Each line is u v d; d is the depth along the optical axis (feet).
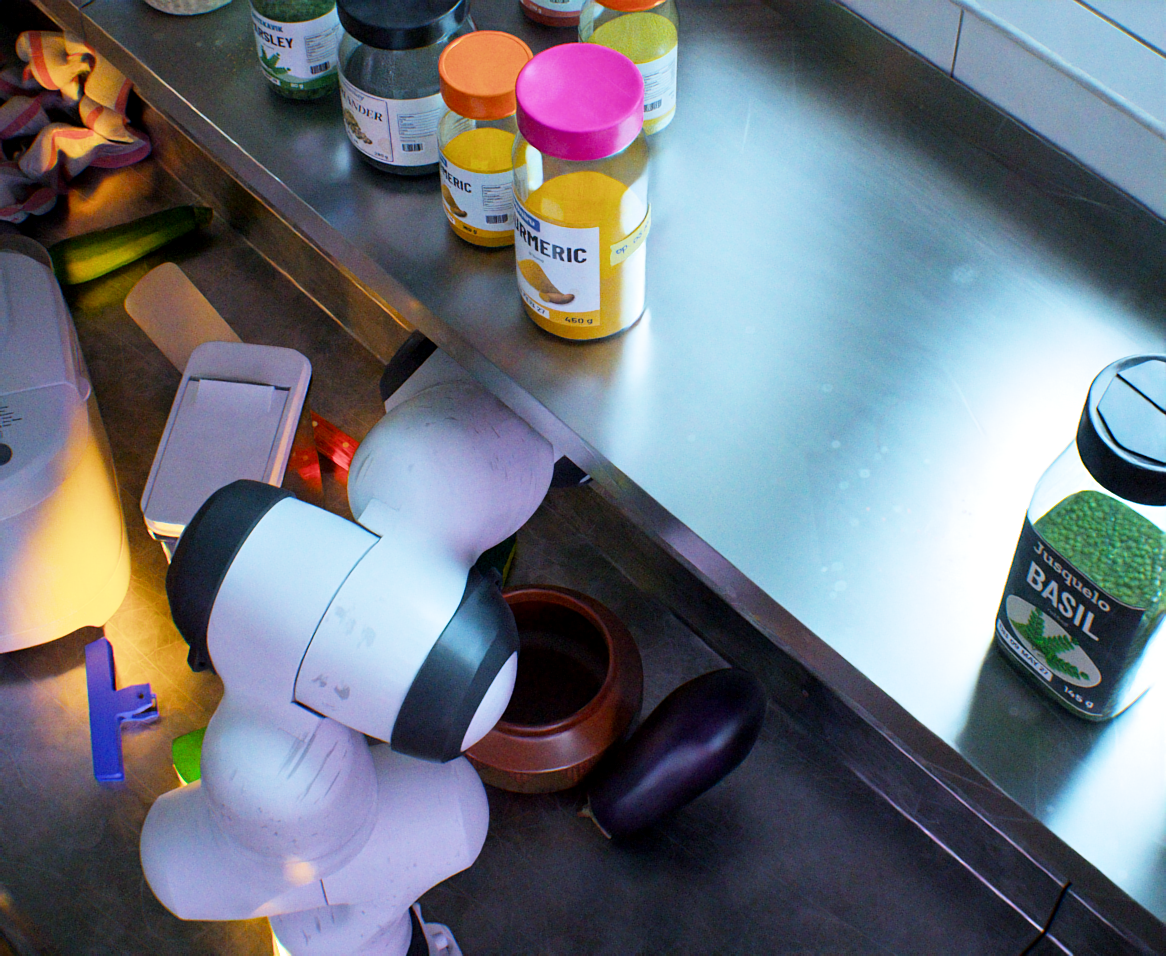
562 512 6.700
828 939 5.817
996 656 3.486
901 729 3.476
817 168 4.194
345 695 3.833
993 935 5.822
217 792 3.950
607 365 3.872
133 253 7.318
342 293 7.053
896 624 3.526
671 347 3.901
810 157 4.213
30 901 5.846
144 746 6.180
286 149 4.217
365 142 4.116
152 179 7.656
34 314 5.958
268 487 3.985
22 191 7.499
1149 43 3.831
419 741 3.836
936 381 3.855
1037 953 5.785
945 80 4.189
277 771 3.909
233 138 4.237
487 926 5.835
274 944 5.314
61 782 6.095
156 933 5.796
